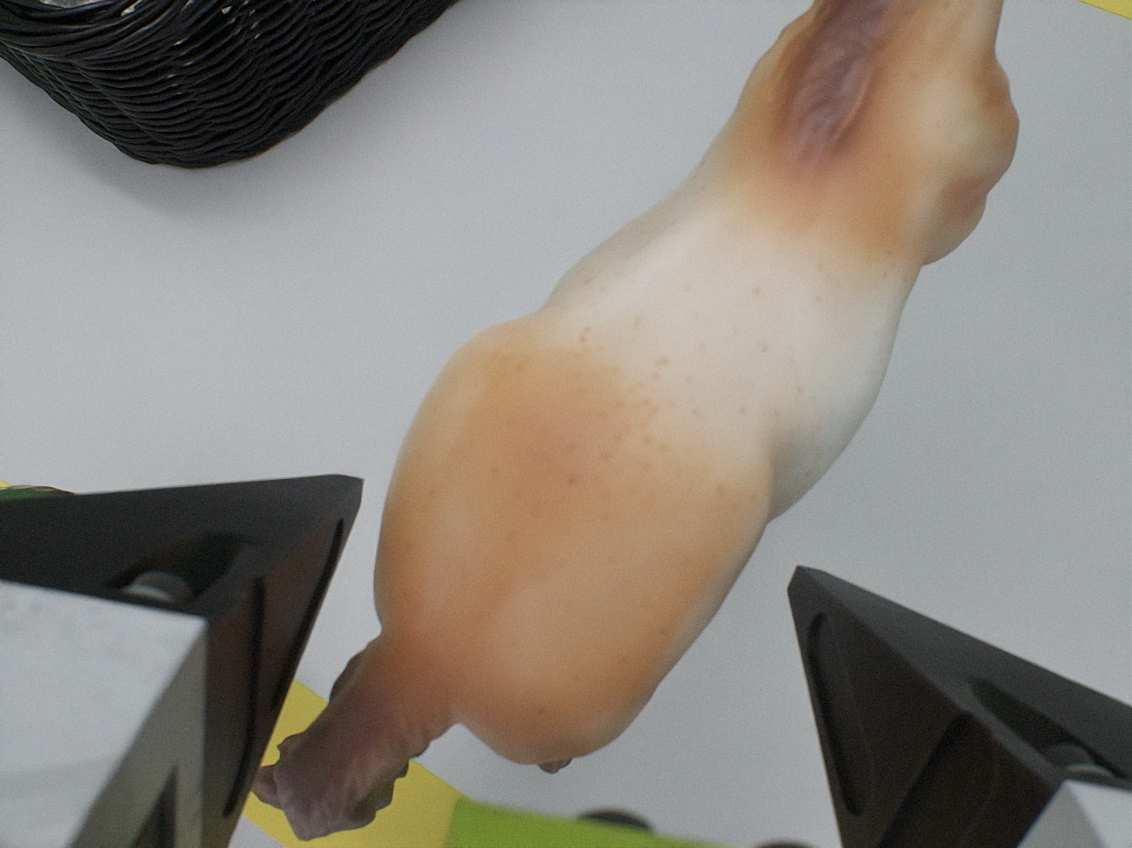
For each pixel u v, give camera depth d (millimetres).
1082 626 260
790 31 119
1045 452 283
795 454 113
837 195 113
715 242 114
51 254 325
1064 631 259
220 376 302
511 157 340
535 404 104
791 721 250
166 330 310
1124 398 291
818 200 113
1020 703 90
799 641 126
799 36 113
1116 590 264
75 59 250
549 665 104
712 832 238
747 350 108
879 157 113
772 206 113
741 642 260
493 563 104
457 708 110
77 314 314
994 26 117
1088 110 343
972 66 115
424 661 108
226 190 336
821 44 110
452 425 109
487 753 248
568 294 117
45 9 251
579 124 346
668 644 105
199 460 288
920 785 89
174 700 60
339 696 116
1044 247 317
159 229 329
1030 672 101
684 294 111
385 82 358
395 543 114
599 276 118
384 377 300
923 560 269
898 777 92
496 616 104
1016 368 296
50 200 336
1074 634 259
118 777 53
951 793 84
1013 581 266
